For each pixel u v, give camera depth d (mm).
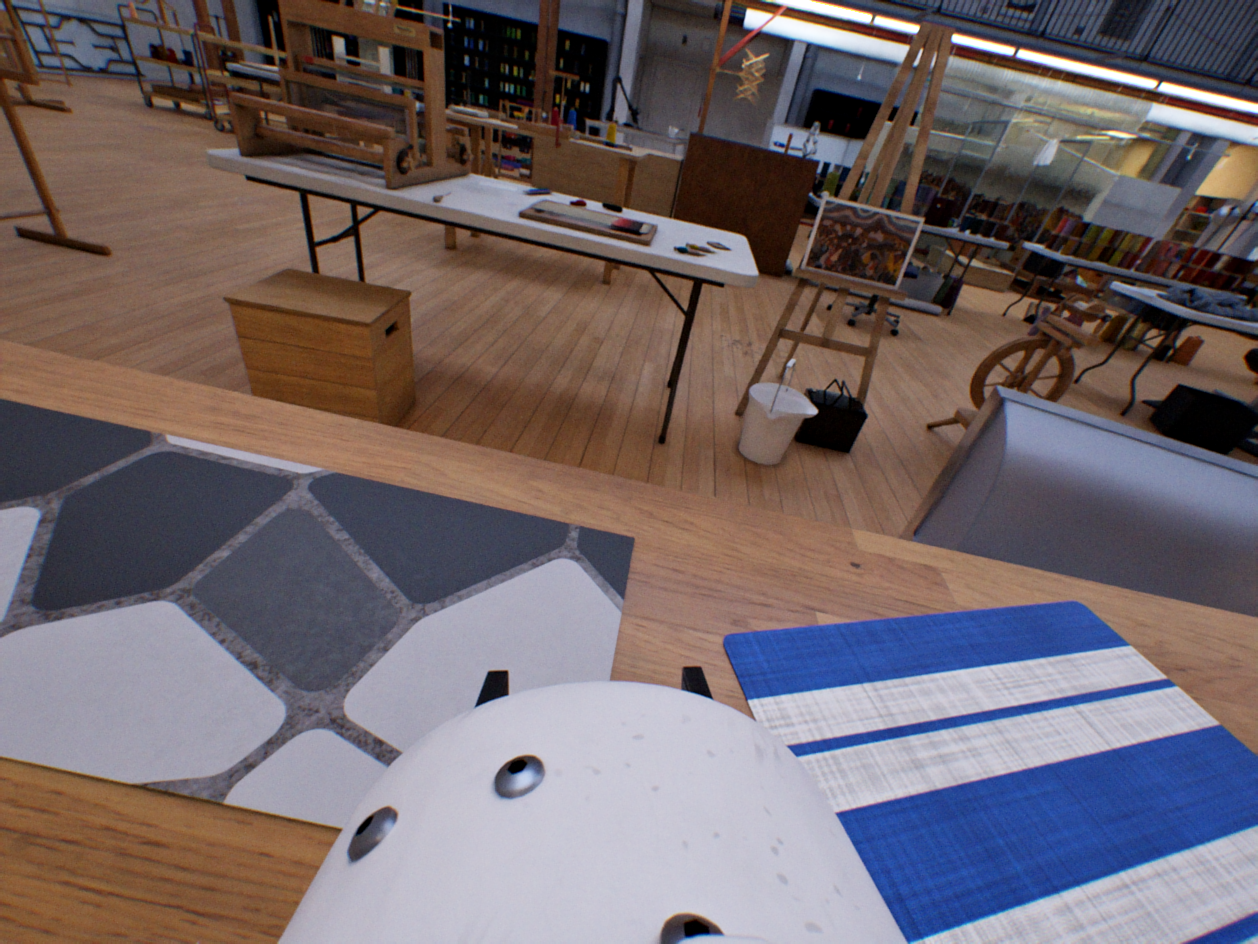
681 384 2648
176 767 228
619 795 57
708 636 344
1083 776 309
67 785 218
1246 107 6377
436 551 358
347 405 1691
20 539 305
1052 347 2271
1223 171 10955
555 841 51
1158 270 4866
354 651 287
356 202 1711
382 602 316
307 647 284
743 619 362
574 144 3375
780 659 338
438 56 1769
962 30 6276
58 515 324
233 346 2125
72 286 2287
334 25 1698
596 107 10270
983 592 436
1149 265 4854
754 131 11379
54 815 209
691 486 1920
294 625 293
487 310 2983
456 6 9693
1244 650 438
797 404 2155
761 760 70
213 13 9429
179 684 256
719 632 348
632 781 59
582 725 69
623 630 335
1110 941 241
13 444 365
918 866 252
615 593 357
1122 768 319
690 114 11326
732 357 3105
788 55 9875
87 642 265
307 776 235
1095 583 477
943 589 429
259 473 388
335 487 391
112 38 7897
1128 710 358
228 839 213
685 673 110
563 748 64
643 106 11355
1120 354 5260
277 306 1503
